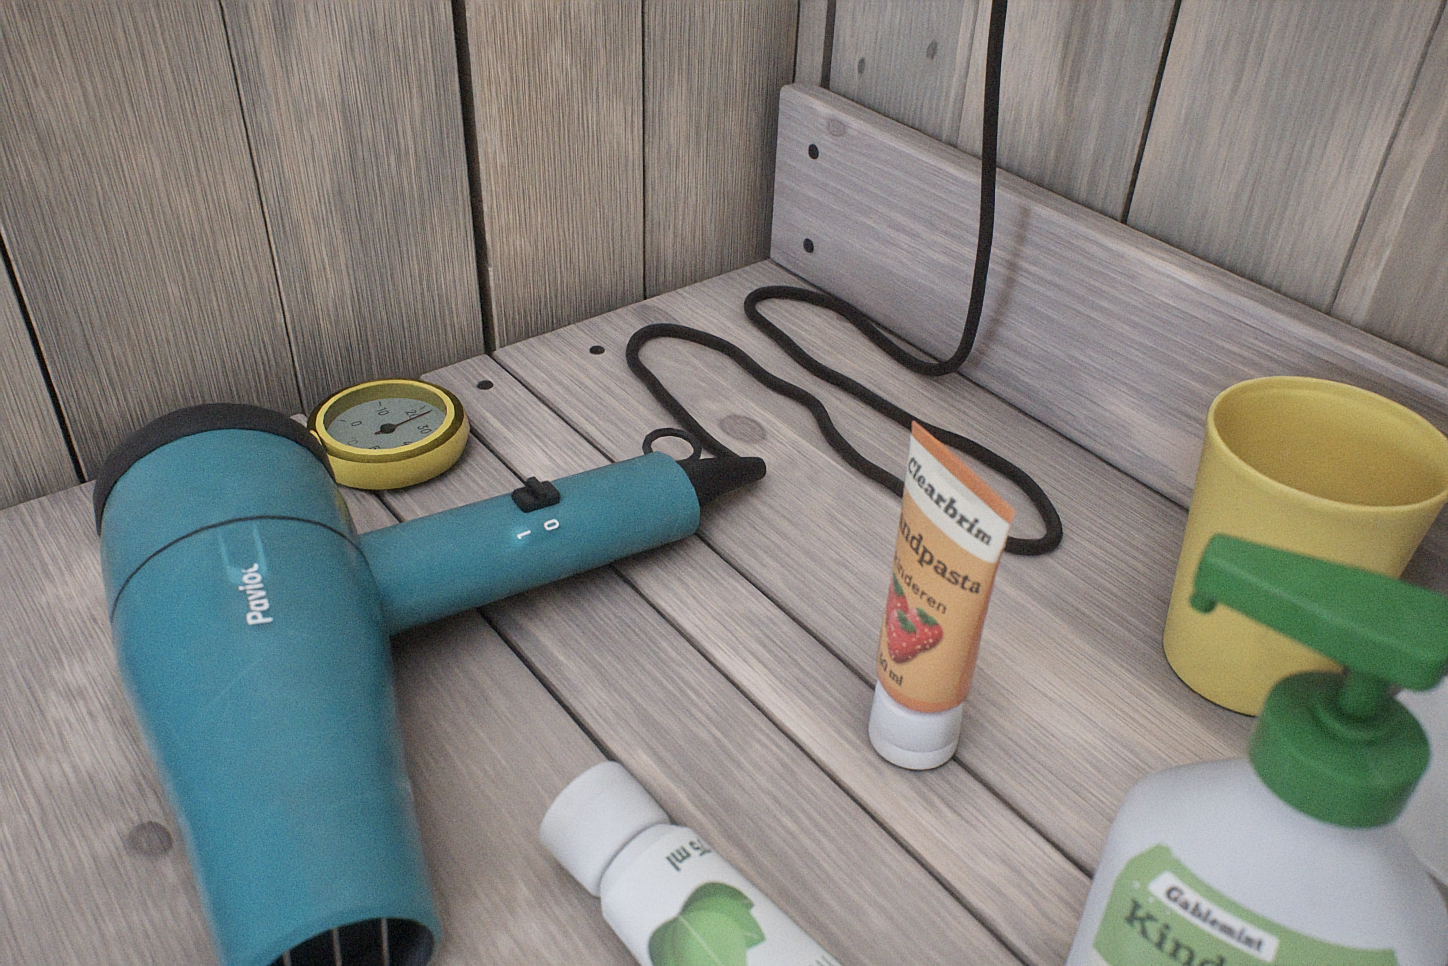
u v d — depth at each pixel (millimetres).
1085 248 534
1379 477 438
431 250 593
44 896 377
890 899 385
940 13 585
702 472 511
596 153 623
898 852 399
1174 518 539
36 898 377
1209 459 416
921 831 406
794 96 650
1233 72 481
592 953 367
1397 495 431
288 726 347
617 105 617
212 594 371
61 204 485
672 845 360
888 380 620
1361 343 461
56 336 508
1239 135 488
